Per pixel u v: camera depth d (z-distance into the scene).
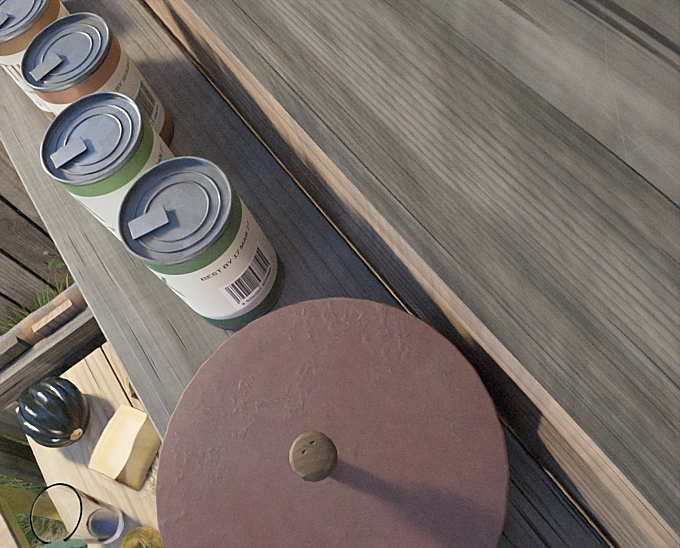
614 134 0.119
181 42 0.619
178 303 0.492
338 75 0.249
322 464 0.300
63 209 0.559
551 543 0.367
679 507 0.225
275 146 0.520
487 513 0.297
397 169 0.260
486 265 0.240
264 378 0.350
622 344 0.181
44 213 0.562
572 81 0.120
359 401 0.333
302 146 0.415
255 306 0.454
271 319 0.365
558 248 0.177
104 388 1.189
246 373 0.354
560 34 0.114
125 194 0.406
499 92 0.150
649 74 0.101
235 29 0.361
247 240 0.410
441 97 0.180
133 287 0.508
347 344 0.348
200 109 0.573
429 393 0.326
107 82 0.481
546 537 0.369
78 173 0.427
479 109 0.164
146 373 0.472
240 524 0.320
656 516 0.259
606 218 0.145
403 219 0.304
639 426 0.210
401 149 0.239
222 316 0.452
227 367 0.358
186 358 0.470
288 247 0.491
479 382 0.323
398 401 0.328
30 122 0.615
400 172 0.259
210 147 0.551
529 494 0.381
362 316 0.353
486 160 0.180
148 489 1.088
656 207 0.126
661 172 0.114
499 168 0.176
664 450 0.204
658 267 0.139
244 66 0.415
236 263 0.408
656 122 0.107
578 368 0.226
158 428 0.452
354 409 0.332
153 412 0.458
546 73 0.125
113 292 0.510
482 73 0.151
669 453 0.202
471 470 0.307
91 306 0.509
